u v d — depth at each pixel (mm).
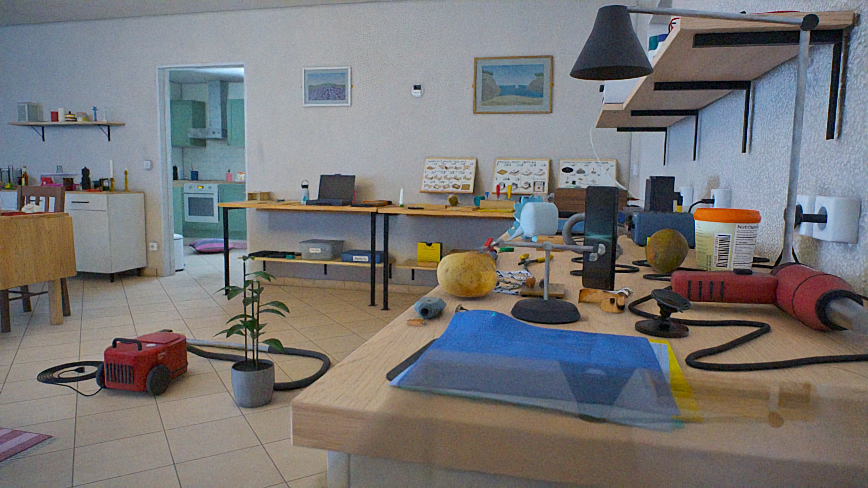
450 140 4768
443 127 4771
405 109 4831
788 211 822
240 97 9076
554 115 4550
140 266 5515
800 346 572
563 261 1140
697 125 1993
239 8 5042
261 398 2489
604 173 4433
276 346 2443
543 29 4501
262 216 5254
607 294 750
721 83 1413
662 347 550
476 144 4721
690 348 560
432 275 4928
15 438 2139
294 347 3369
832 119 931
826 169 985
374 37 4830
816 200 929
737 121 1545
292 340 3511
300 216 5163
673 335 594
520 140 4633
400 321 646
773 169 1250
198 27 5208
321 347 3379
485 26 4604
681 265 1113
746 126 1410
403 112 4838
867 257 835
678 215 1386
